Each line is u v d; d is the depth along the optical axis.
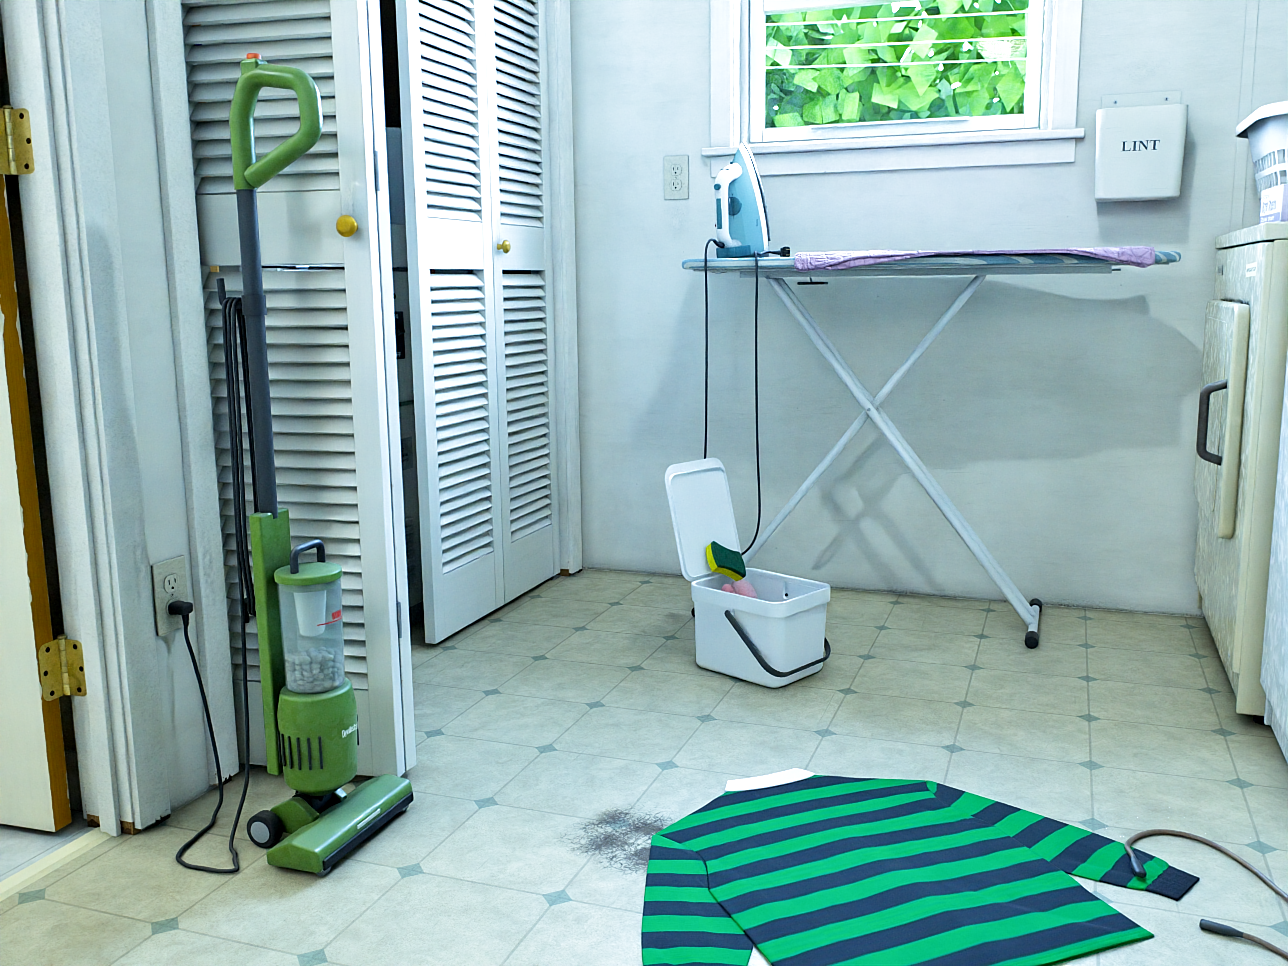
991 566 2.724
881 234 2.933
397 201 2.900
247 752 1.758
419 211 2.488
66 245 1.619
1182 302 2.724
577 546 3.301
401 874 1.640
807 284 2.911
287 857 1.633
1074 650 2.588
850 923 1.490
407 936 1.484
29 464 1.681
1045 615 2.858
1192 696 2.297
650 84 3.073
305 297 1.827
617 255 3.183
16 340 1.650
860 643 2.655
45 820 1.755
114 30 1.657
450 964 1.422
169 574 1.803
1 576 1.699
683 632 2.754
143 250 1.728
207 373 1.851
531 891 1.590
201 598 1.860
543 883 1.611
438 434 2.624
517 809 1.838
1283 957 1.416
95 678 1.722
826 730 2.145
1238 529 2.124
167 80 1.736
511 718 2.223
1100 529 2.871
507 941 1.470
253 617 1.957
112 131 1.662
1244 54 2.596
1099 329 2.795
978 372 2.908
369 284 1.785
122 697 1.730
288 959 1.436
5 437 1.654
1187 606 2.831
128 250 1.701
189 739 1.870
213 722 1.899
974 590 3.001
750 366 3.107
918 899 1.538
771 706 2.269
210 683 1.887
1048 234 2.799
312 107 1.552
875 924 1.487
